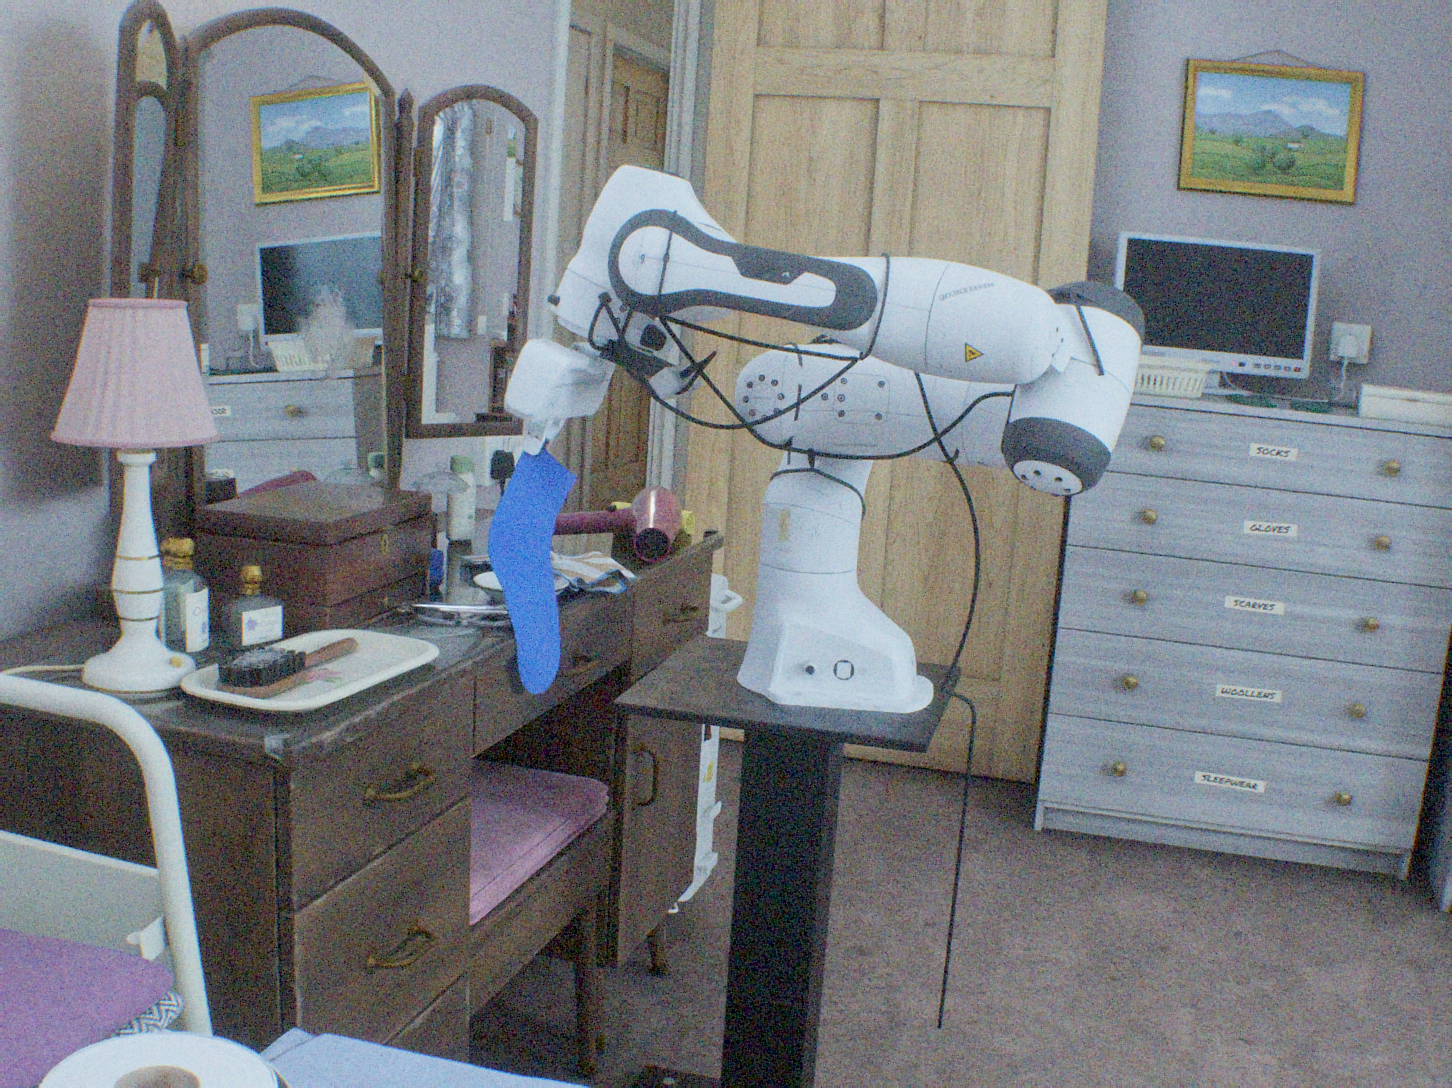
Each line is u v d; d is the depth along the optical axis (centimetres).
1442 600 291.4
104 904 115.6
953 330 138.3
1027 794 348.8
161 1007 101.3
